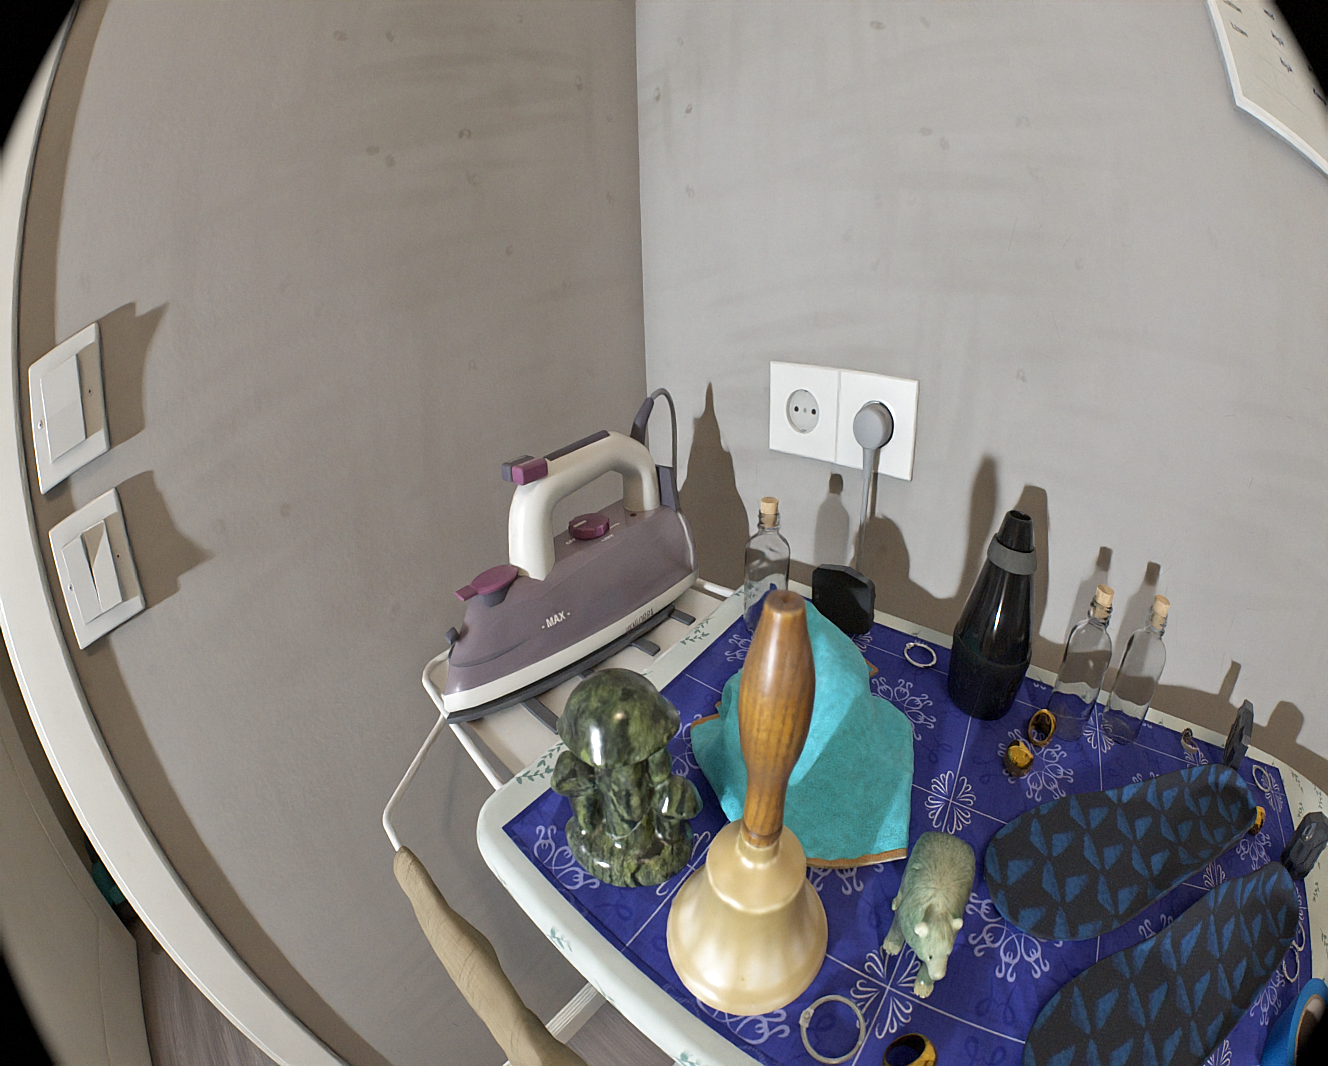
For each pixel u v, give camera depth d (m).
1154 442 0.264
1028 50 0.223
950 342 0.380
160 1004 0.395
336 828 0.379
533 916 0.222
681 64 0.451
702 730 0.321
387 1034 0.432
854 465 0.474
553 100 0.417
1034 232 0.293
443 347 0.405
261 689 0.308
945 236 0.350
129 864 0.163
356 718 0.393
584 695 0.210
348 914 0.391
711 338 0.553
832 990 0.173
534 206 0.442
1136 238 0.224
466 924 0.257
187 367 0.214
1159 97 0.146
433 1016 0.501
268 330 0.267
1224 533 0.220
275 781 0.321
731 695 0.319
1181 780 0.182
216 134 0.170
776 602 0.140
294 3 0.169
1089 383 0.298
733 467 0.587
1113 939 0.138
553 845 0.251
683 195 0.514
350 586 0.374
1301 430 0.122
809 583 0.561
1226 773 0.159
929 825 0.241
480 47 0.331
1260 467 0.175
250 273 0.240
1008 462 0.373
